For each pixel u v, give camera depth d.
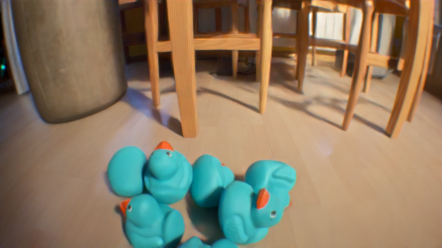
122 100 0.739
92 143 0.460
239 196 0.208
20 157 0.389
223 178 0.284
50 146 0.445
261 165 0.263
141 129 0.519
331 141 0.432
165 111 0.619
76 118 0.575
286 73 1.027
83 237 0.225
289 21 1.282
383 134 0.441
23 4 0.321
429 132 0.423
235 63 0.891
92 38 0.512
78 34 0.467
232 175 0.307
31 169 0.350
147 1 0.477
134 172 0.282
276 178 0.256
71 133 0.511
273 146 0.429
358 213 0.246
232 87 0.812
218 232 0.250
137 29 1.483
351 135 0.449
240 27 1.340
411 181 0.273
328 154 0.389
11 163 0.361
